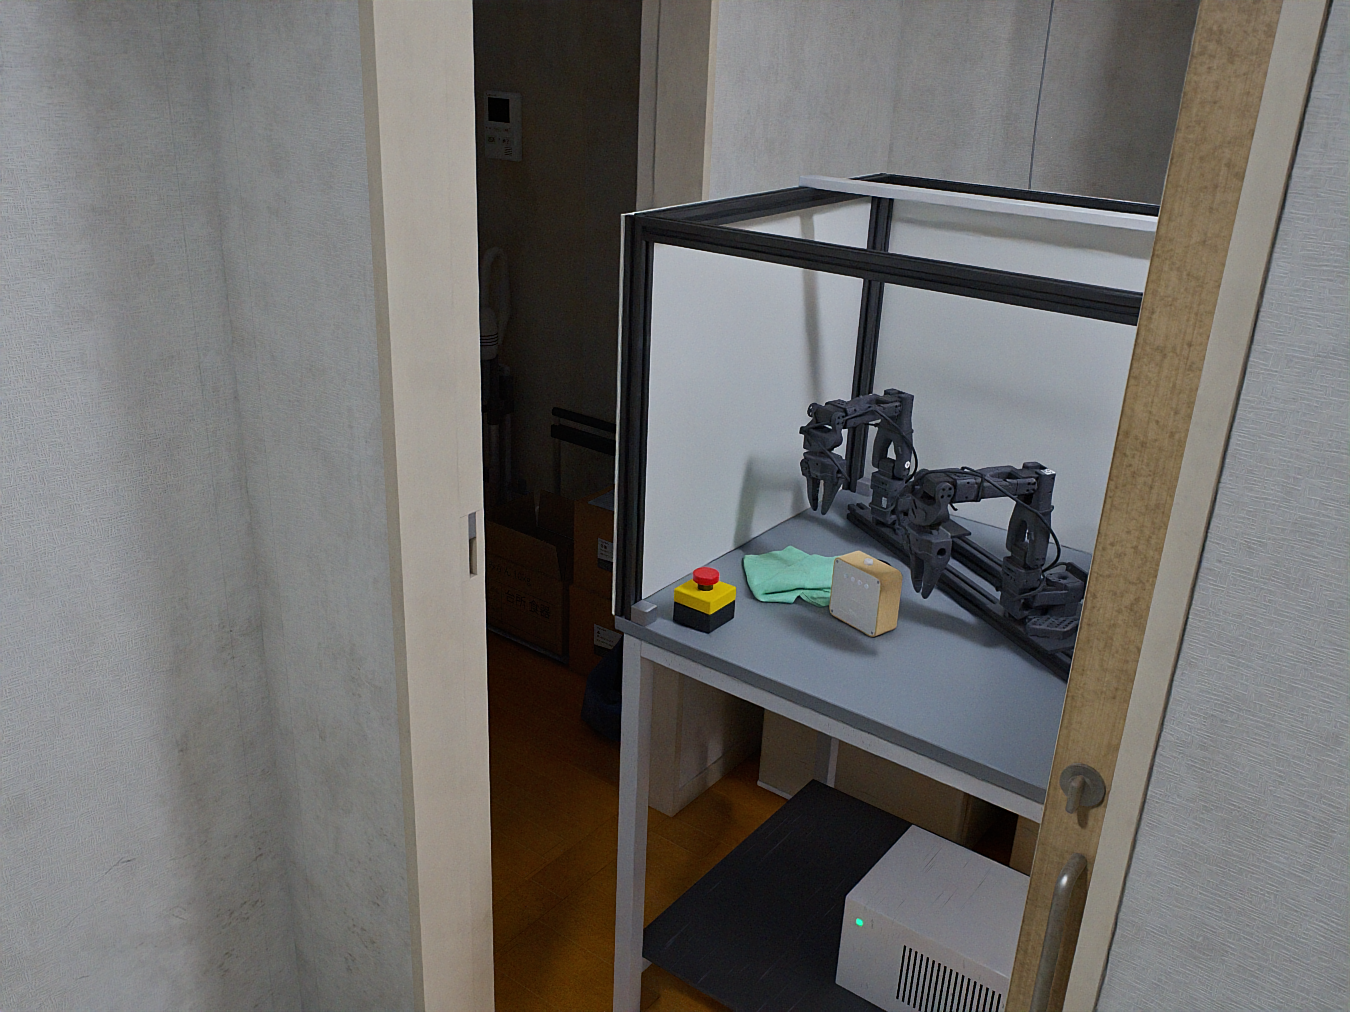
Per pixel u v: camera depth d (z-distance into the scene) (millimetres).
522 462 3881
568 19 3262
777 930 2140
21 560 1388
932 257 2113
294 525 1568
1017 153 2620
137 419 1458
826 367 2152
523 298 3667
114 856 1598
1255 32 823
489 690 3286
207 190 1452
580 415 3500
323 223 1354
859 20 2547
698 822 2783
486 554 3509
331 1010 1904
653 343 1712
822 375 2148
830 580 1912
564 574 3337
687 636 1761
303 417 1486
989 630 1813
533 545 3342
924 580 1646
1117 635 1010
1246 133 844
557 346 3637
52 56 1270
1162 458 945
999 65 2589
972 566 2008
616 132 3271
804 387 2106
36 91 1266
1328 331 764
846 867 2305
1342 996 883
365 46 1219
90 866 1572
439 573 1490
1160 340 920
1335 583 805
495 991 2284
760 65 2302
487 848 1726
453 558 1504
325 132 1307
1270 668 847
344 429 1441
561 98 3354
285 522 1580
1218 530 842
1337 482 786
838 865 2310
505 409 3732
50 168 1299
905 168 2788
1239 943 921
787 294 1975
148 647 1555
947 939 1871
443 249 1355
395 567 1444
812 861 2318
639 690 1843
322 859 1780
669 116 2243
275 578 1635
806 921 2164
